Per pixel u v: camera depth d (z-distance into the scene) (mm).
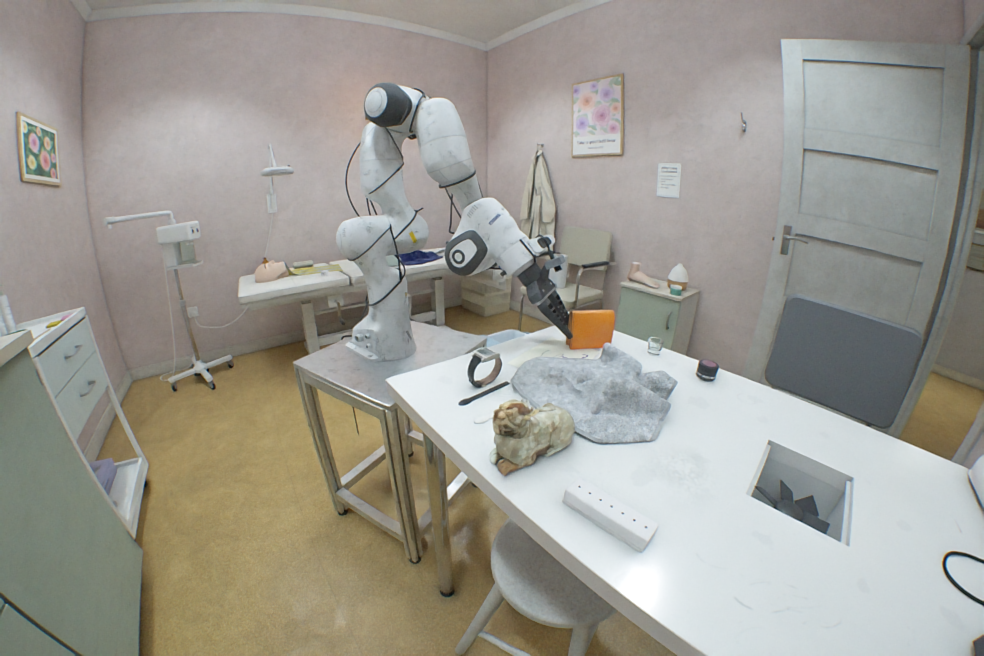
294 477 1274
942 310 713
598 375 565
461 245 713
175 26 1373
